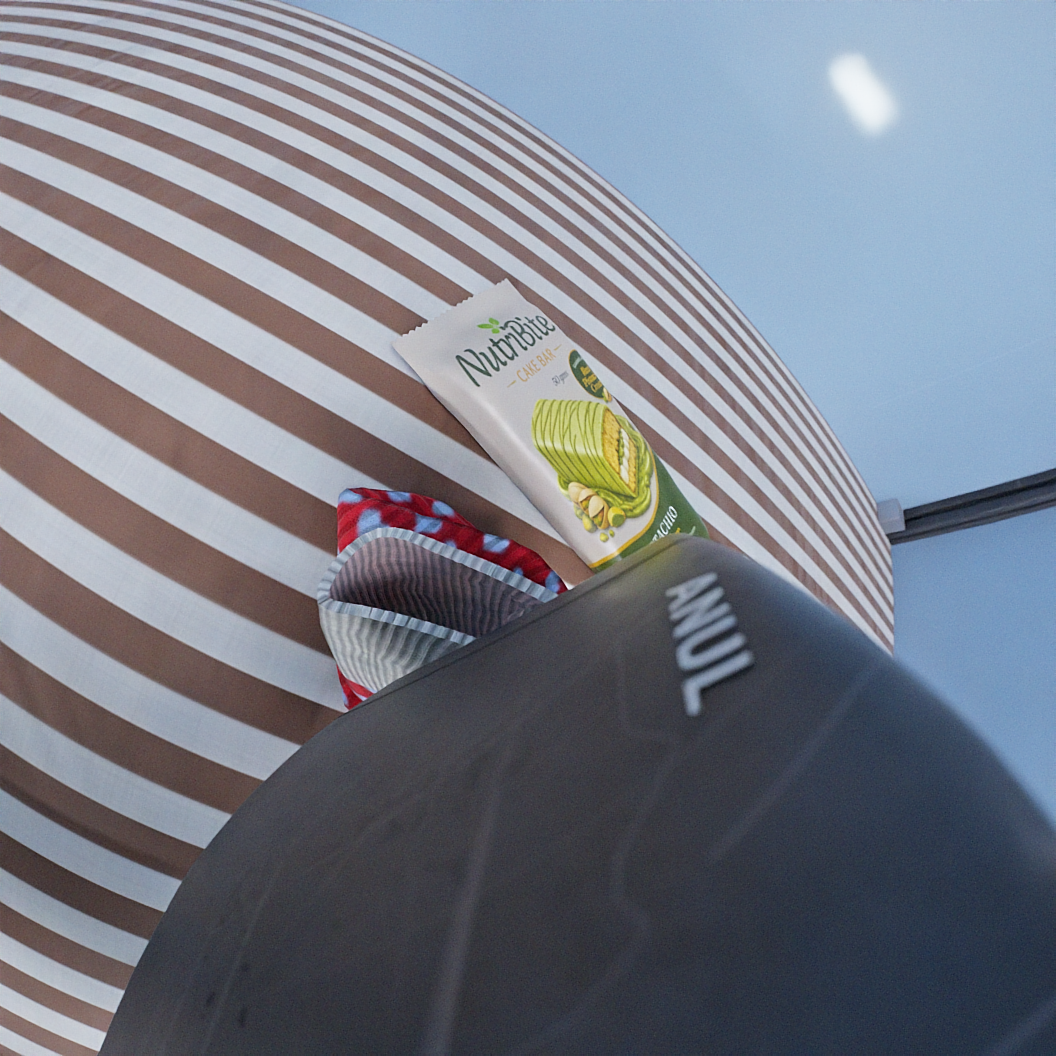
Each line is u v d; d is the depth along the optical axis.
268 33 0.157
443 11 0.189
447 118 0.224
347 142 0.177
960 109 0.118
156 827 0.088
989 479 0.396
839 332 0.353
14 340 0.082
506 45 0.213
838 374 0.397
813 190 0.246
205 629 0.114
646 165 0.286
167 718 0.100
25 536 0.083
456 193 0.209
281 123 0.156
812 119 0.194
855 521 0.451
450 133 0.221
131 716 0.094
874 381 0.381
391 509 0.139
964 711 0.357
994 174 0.140
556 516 0.177
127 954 0.063
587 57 0.211
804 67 0.160
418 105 0.213
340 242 0.165
